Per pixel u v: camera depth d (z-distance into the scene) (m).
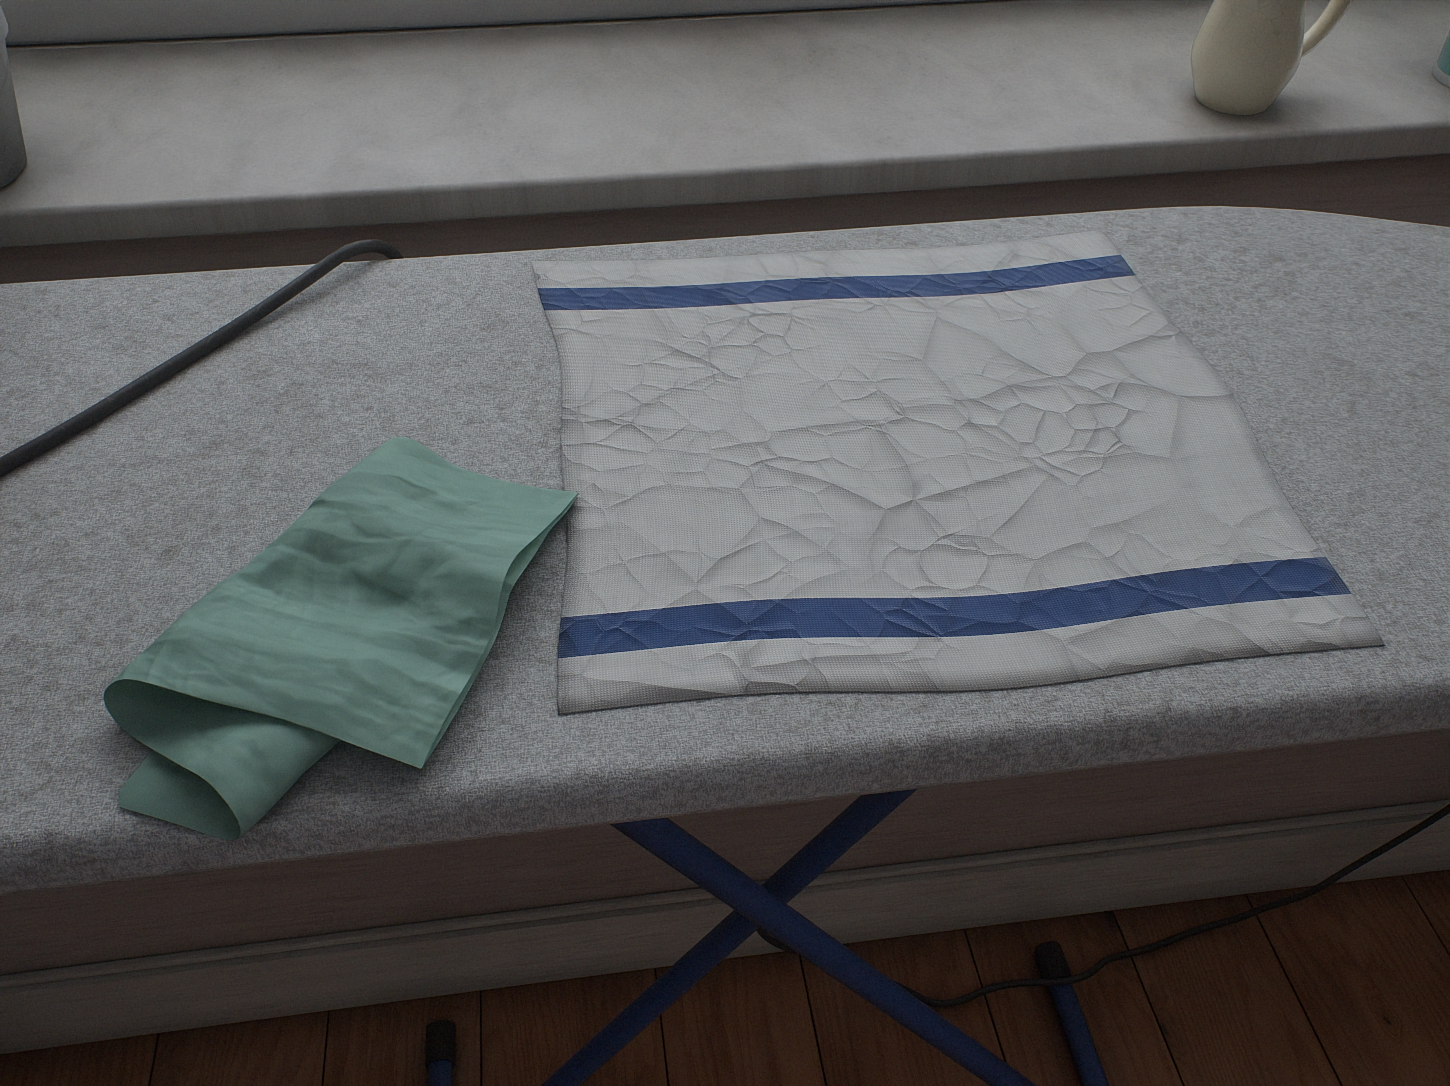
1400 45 0.894
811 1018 1.336
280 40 0.890
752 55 0.878
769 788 0.482
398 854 1.202
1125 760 0.502
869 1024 1.331
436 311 0.689
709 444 0.608
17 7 0.860
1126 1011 1.344
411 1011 1.339
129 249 0.769
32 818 0.456
